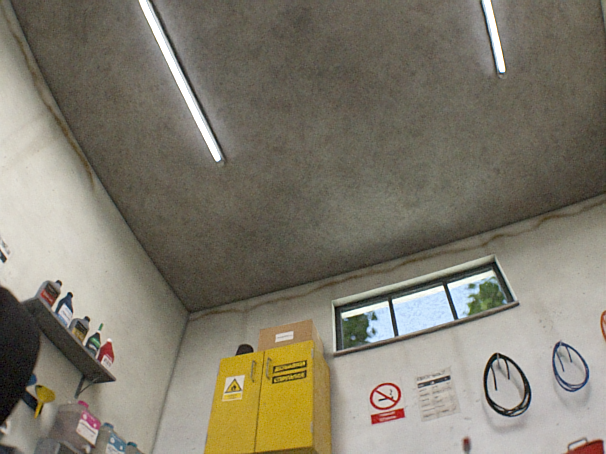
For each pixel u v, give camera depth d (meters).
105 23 1.983
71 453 1.459
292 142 2.465
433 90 2.249
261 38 2.093
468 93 2.246
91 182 2.510
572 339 1.874
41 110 2.100
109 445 1.667
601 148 2.385
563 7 1.852
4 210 1.696
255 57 2.158
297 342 2.307
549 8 1.873
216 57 2.152
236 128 2.411
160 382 2.646
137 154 2.501
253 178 2.609
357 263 3.002
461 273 2.708
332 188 2.647
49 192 2.080
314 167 2.561
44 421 1.558
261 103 2.320
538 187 2.600
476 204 2.696
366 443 1.918
